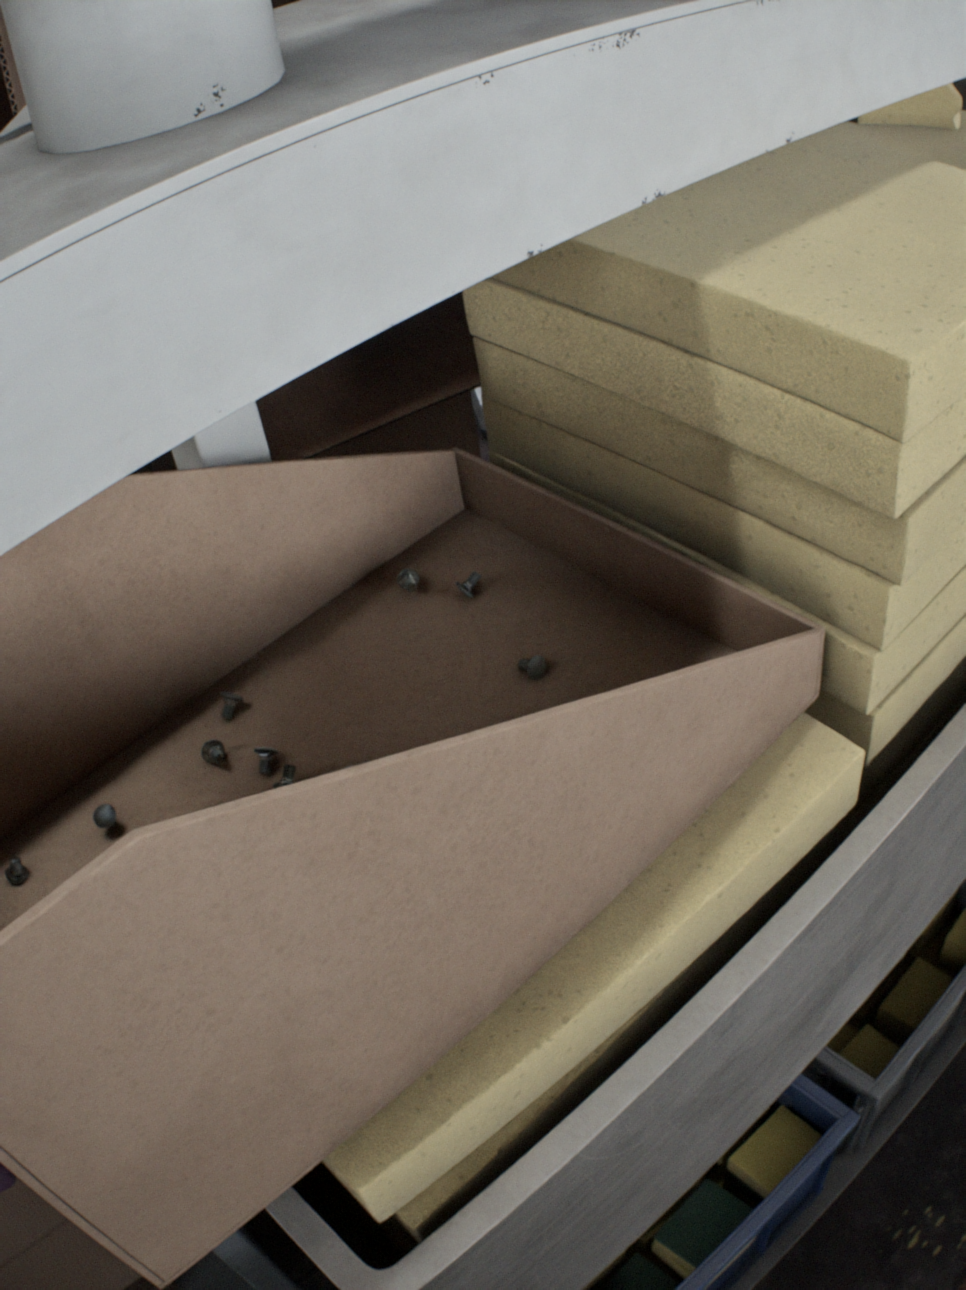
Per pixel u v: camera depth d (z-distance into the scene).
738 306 0.465
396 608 0.632
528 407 0.621
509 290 0.574
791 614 0.529
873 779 0.597
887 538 0.482
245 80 0.361
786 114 0.491
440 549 0.664
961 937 1.341
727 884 0.484
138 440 0.348
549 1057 0.450
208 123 0.351
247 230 0.338
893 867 0.612
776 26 0.456
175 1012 0.315
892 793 0.547
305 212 0.350
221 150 0.322
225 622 0.595
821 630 0.519
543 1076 0.456
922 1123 1.628
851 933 0.613
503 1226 0.462
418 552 0.664
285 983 0.346
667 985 0.496
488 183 0.395
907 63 0.540
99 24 0.321
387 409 0.873
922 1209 1.522
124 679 0.562
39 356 0.310
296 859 0.325
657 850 0.493
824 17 0.475
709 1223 1.121
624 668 0.577
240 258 0.342
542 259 0.544
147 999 0.304
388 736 0.564
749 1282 1.214
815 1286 1.467
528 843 0.412
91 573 0.520
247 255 0.343
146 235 0.315
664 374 0.524
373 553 0.651
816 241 0.495
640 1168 0.556
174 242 0.323
